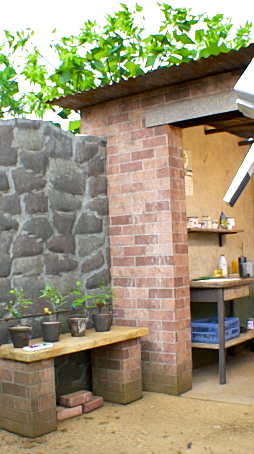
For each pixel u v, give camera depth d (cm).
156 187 422.6
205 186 537.0
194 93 401.6
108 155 453.2
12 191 372.2
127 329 403.5
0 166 363.9
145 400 401.7
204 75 394.6
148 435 318.1
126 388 391.9
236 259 583.9
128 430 329.7
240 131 618.8
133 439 311.5
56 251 401.9
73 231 418.7
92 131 464.6
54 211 401.8
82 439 314.7
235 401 381.1
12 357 321.6
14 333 330.3
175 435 315.4
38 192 390.9
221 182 565.8
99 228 441.8
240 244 594.0
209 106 392.0
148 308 425.7
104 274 442.3
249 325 521.7
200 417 349.2
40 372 325.5
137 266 433.0
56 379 393.3
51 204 399.6
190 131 520.3
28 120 384.7
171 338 411.8
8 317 361.4
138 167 433.7
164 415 358.5
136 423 343.7
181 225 424.6
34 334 379.0
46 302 389.5
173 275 411.8
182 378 414.4
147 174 428.1
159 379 417.9
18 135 377.3
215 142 561.0
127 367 394.3
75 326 372.3
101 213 444.1
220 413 355.5
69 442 309.2
